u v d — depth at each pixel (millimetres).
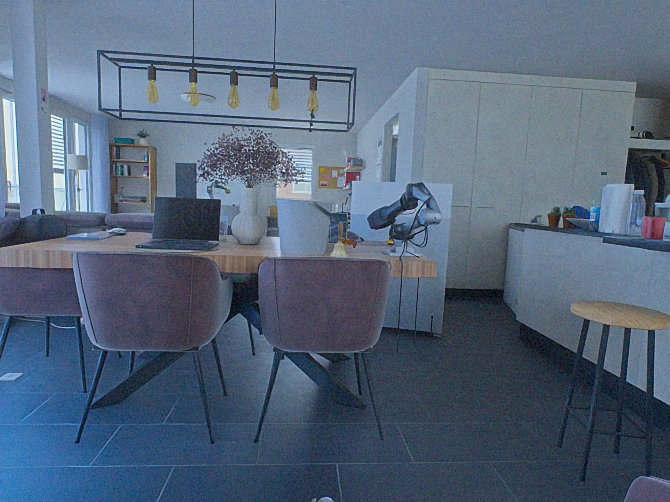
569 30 3403
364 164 7959
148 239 2358
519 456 1790
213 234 2177
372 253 2142
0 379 2285
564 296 2782
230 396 2218
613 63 4120
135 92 6143
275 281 1673
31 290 2078
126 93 6229
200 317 1717
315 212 1940
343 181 9220
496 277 4824
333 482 1576
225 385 2344
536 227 2987
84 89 6088
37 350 2737
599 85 4642
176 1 3177
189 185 8907
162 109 7313
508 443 1885
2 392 2160
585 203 4799
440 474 1649
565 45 3718
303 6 3173
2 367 2458
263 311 1772
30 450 1693
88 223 3579
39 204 3323
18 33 3159
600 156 4744
